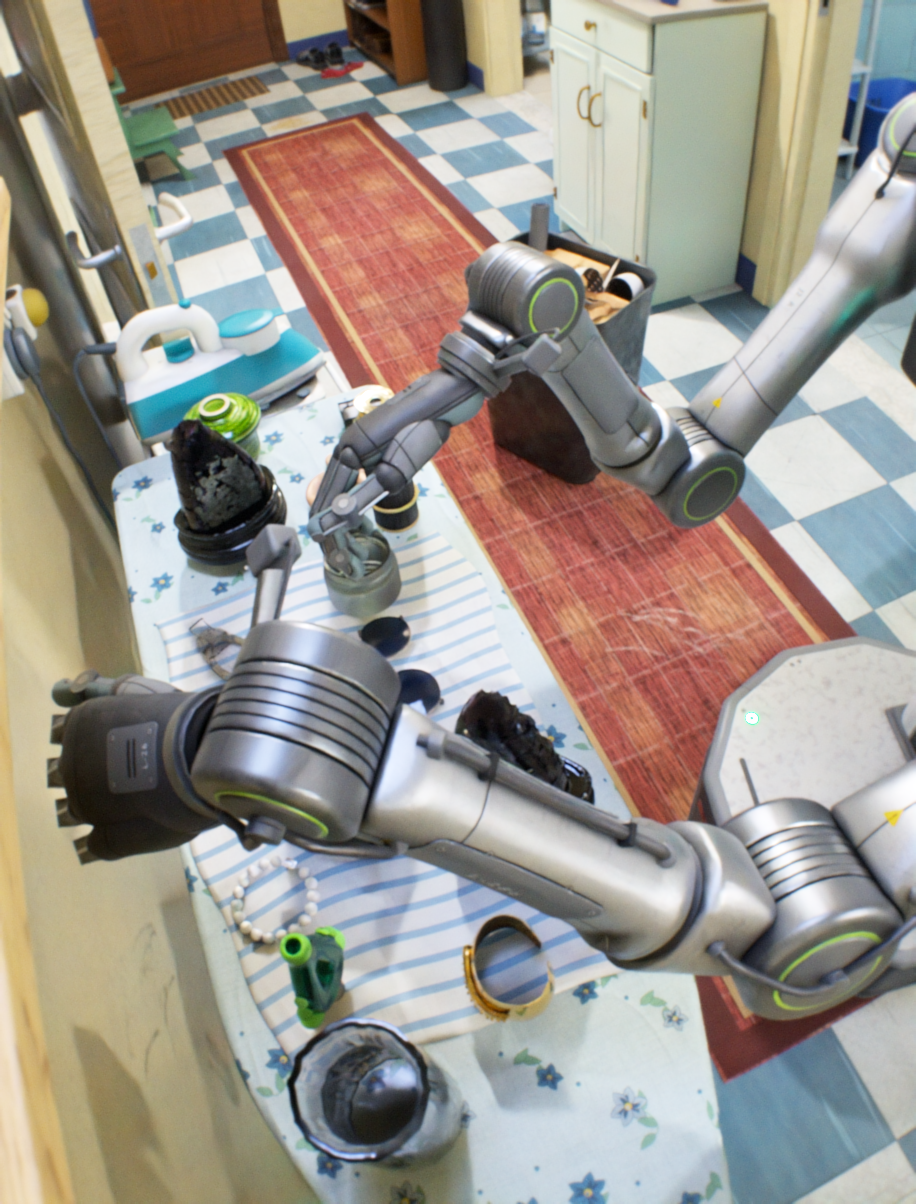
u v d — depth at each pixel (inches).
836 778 50.73
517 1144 19.97
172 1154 22.40
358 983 23.10
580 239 113.81
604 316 70.87
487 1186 19.36
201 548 32.46
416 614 31.30
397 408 26.26
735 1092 48.45
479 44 148.81
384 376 97.44
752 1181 44.82
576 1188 19.11
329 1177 19.79
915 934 43.90
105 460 57.51
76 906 23.95
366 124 148.27
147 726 16.74
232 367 38.96
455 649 30.12
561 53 93.85
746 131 87.97
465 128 142.96
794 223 90.97
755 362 33.38
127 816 17.06
